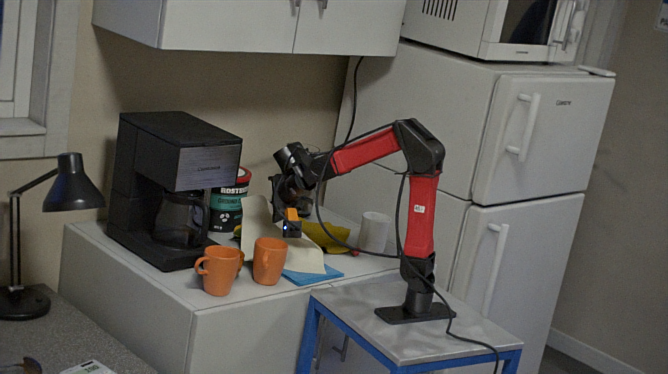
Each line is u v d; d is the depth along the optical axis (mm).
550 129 2665
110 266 2268
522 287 2854
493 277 2600
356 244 2644
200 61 2546
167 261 2203
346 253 2559
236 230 2463
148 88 2457
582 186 2909
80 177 2006
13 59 2248
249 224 2476
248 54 2656
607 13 3977
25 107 2303
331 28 2426
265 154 2831
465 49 2614
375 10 2519
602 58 4017
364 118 2847
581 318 4334
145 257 2255
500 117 2497
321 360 2391
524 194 2683
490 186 2547
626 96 4087
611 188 4173
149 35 2107
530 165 2654
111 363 2086
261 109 2759
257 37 2263
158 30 2084
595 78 2762
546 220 2821
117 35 2341
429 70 2654
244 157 2775
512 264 2766
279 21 2295
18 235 2244
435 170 2063
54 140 2297
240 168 2603
